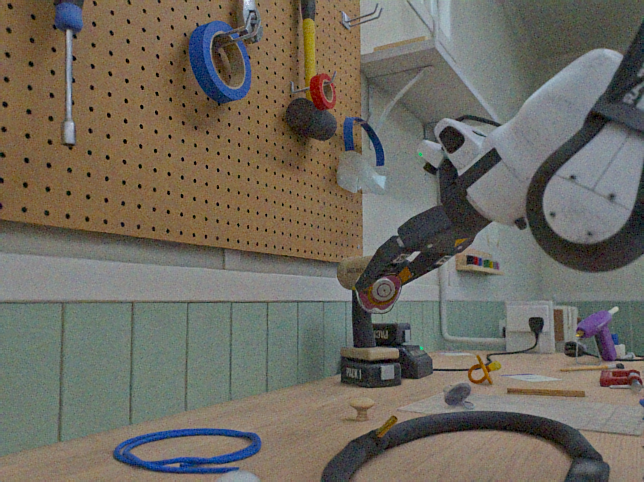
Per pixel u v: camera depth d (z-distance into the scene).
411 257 1.644
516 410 0.782
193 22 0.830
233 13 0.917
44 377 0.617
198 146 0.826
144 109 0.738
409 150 1.676
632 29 3.443
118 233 0.690
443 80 1.449
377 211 1.446
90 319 0.673
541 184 0.448
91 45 0.670
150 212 0.737
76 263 0.657
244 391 0.923
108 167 0.682
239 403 0.862
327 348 1.172
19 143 0.585
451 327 1.937
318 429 0.682
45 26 0.618
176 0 0.801
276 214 0.995
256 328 0.960
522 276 3.176
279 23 1.037
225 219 0.871
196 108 0.826
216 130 0.863
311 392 0.964
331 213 1.175
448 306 1.919
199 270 0.840
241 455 0.551
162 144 0.763
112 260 0.710
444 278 1.833
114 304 0.705
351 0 1.316
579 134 0.436
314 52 1.074
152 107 0.750
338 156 1.216
